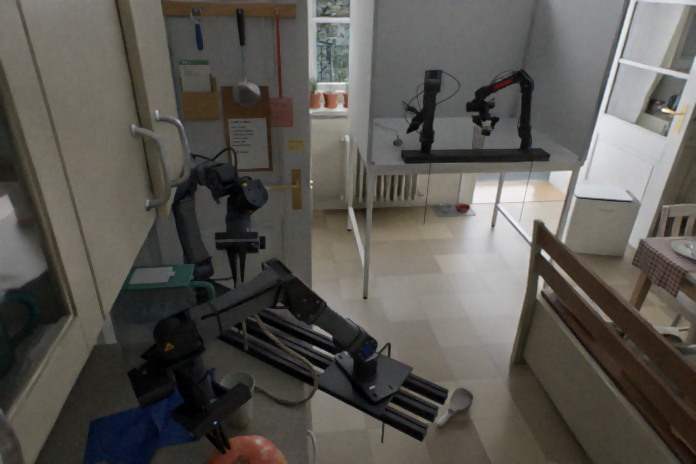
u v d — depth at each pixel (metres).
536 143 3.105
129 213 0.725
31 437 0.439
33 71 0.467
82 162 0.567
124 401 1.208
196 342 0.883
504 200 4.561
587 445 2.077
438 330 2.873
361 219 4.153
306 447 1.102
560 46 3.050
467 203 4.479
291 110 1.920
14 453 0.333
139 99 0.781
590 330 1.942
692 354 1.693
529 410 2.362
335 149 4.076
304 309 0.974
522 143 2.790
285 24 1.804
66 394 0.507
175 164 1.003
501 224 4.127
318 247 3.711
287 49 1.845
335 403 2.369
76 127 0.555
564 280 2.102
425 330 2.870
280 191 2.109
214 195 1.183
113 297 0.647
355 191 4.280
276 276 0.923
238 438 1.010
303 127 1.993
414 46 3.373
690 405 1.625
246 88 1.845
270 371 1.306
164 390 0.873
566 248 2.044
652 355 1.594
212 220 2.121
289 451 1.091
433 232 3.971
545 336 2.371
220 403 0.894
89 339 0.567
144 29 0.801
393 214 4.254
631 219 3.524
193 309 0.893
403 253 3.660
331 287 3.241
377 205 4.354
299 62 1.873
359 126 2.935
